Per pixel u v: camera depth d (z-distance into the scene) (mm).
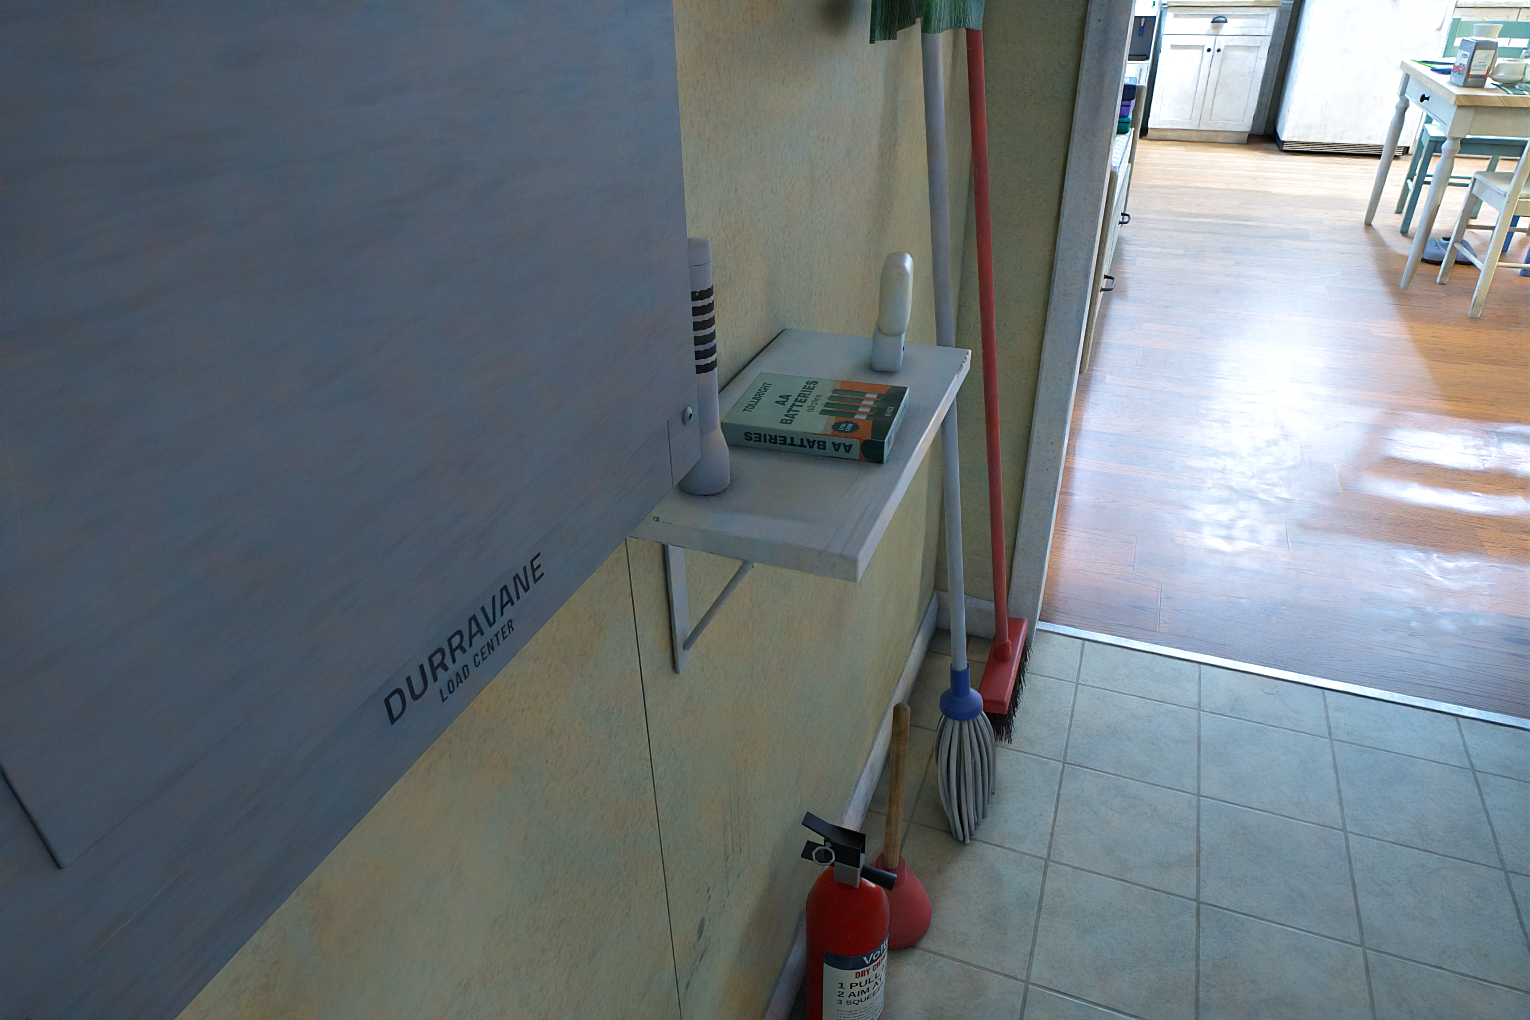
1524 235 4589
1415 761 1721
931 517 1860
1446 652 1976
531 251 309
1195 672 1944
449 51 258
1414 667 1939
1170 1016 1329
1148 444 2808
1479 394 3051
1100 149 1513
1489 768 1702
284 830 258
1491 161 4700
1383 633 2035
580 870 669
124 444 191
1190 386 3156
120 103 179
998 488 1653
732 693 914
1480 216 4902
